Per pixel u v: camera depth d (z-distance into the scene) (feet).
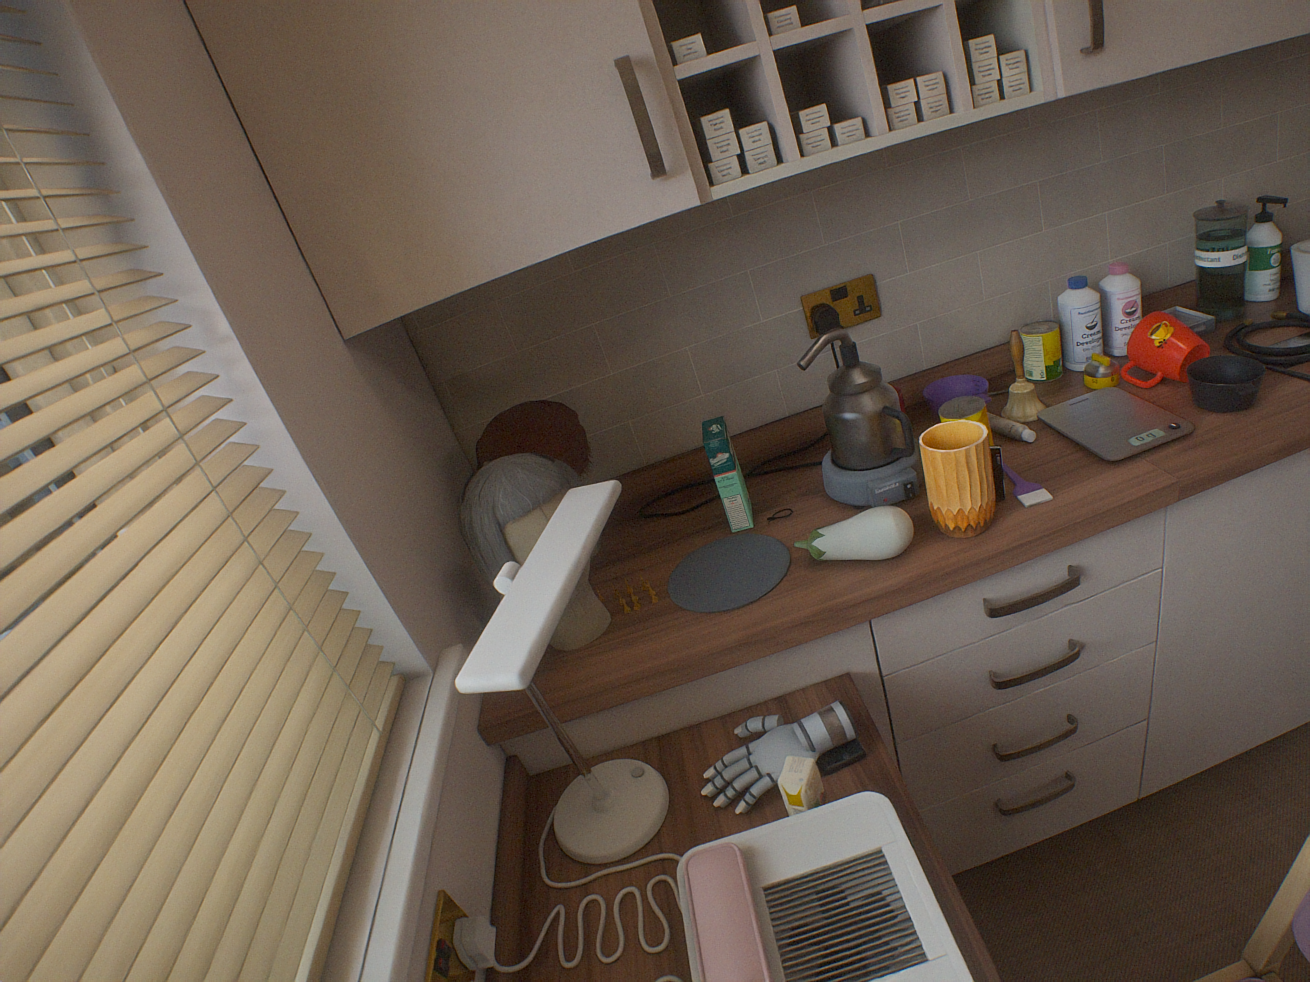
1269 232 4.022
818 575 3.334
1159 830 4.352
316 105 2.636
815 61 3.372
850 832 2.349
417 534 3.267
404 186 2.832
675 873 2.694
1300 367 3.428
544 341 4.155
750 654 3.129
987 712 3.652
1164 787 4.277
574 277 4.009
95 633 1.477
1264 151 4.062
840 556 3.296
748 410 4.506
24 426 1.458
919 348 4.447
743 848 2.433
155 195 1.977
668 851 2.797
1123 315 4.082
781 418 4.557
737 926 2.091
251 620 2.024
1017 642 3.447
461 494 3.213
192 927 1.454
